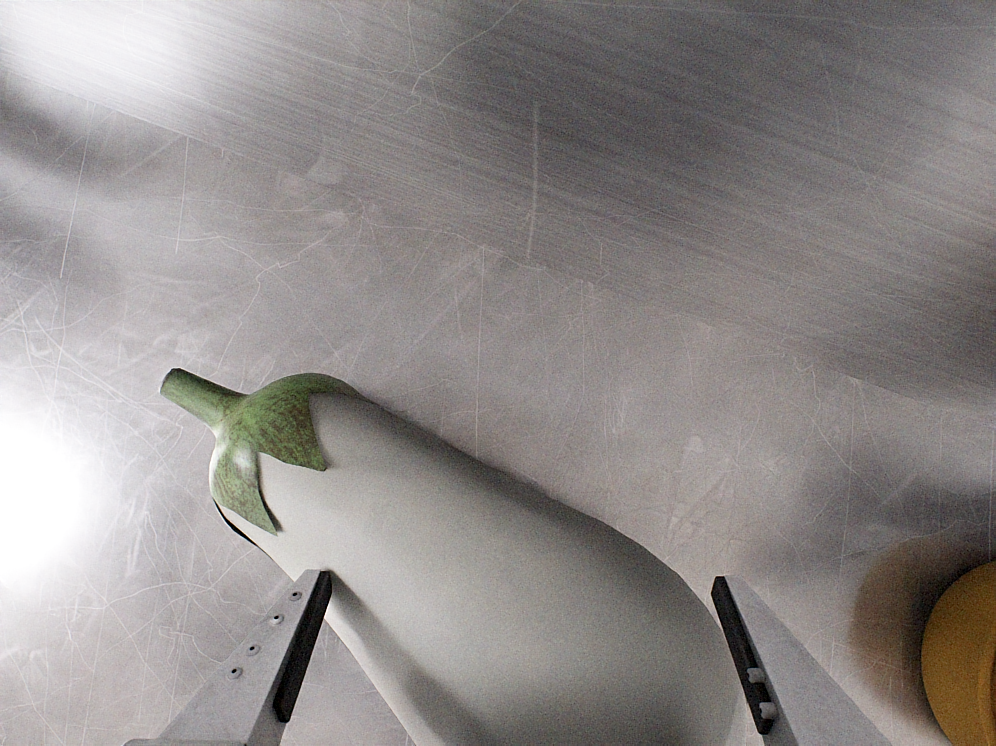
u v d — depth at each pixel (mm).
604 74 96
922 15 67
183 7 120
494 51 100
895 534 195
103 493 183
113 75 168
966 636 172
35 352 186
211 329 190
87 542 181
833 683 103
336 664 181
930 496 198
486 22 93
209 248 193
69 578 179
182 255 192
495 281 197
